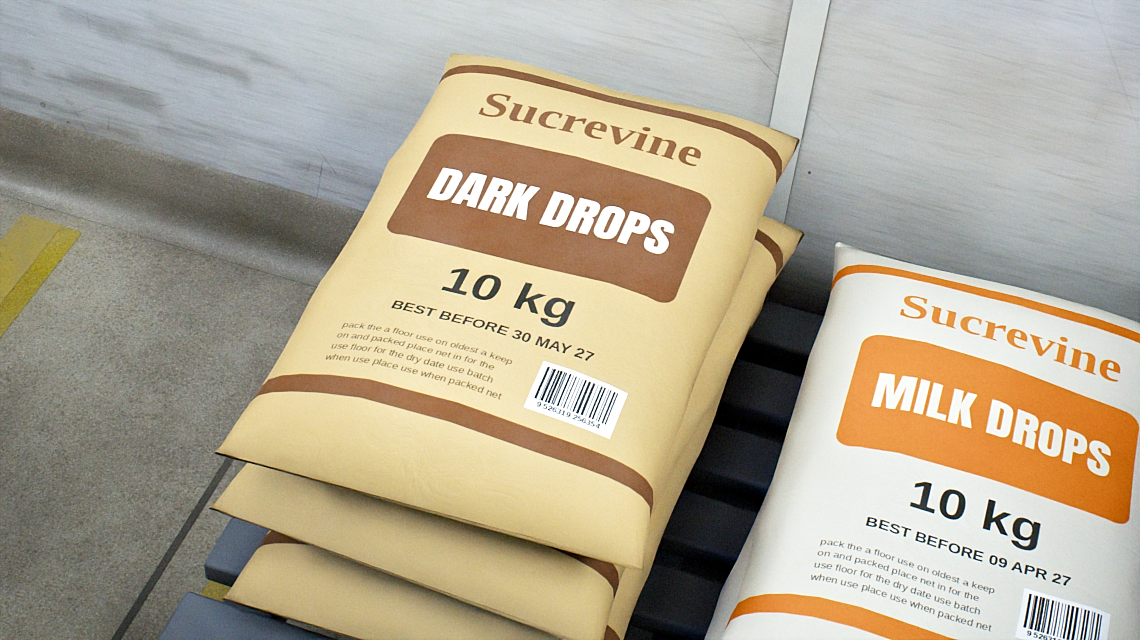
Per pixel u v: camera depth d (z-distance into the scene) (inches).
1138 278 79.80
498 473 63.10
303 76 87.01
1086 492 68.97
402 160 72.29
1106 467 70.20
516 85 74.66
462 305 66.60
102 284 93.39
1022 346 73.35
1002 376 71.95
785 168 81.63
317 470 63.88
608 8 78.84
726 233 70.61
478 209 69.94
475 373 64.40
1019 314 74.63
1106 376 73.23
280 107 88.85
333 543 67.20
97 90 91.99
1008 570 65.99
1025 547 66.71
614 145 72.46
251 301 93.29
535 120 73.18
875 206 81.62
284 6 84.43
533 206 70.16
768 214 83.74
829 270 85.00
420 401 63.83
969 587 65.36
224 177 93.08
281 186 92.55
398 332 65.49
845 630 64.05
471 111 73.62
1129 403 72.67
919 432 69.49
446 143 72.45
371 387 64.09
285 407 64.54
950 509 67.38
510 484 63.03
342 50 85.15
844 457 68.80
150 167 94.15
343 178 90.80
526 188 70.73
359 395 63.98
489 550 66.29
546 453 63.33
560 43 80.92
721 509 77.59
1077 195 77.84
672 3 77.63
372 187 90.59
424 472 63.31
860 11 75.02
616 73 81.08
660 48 79.42
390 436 63.52
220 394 89.31
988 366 72.22
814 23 76.00
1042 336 73.92
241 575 71.43
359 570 70.11
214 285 93.83
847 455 68.86
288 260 94.80
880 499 67.26
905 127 78.22
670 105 75.48
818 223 83.30
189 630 72.19
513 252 68.61
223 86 89.09
